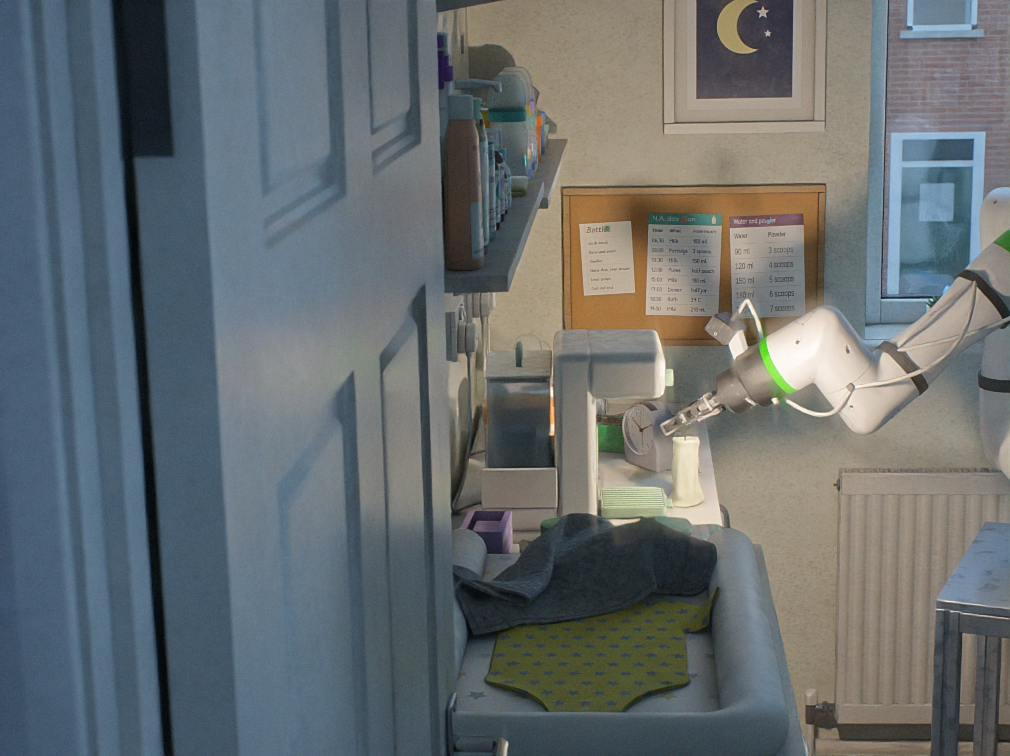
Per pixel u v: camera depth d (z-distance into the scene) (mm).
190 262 922
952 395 3847
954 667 3142
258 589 1021
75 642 852
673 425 3151
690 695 2193
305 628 1158
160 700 1293
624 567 2497
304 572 1155
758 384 3085
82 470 844
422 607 1650
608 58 3736
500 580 2594
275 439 1062
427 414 1672
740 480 3917
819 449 3891
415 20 1594
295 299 1114
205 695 974
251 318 1004
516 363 2947
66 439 835
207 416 939
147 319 930
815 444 3889
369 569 1366
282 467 1130
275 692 1063
